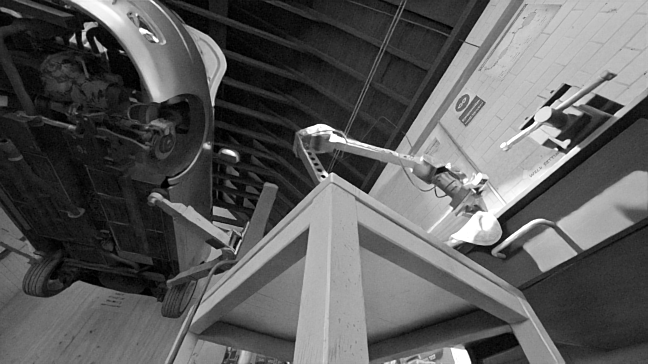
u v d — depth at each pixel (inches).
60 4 44.26
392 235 8.62
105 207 81.53
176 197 77.80
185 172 75.78
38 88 57.09
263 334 18.18
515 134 48.47
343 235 6.76
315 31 114.83
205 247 126.68
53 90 55.94
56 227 89.74
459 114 67.42
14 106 66.94
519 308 11.90
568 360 31.34
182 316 166.62
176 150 79.14
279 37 119.72
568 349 31.64
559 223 16.77
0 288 138.78
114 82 60.32
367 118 109.60
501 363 38.98
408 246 8.84
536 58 48.76
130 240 93.49
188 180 80.12
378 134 112.78
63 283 108.63
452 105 72.11
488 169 52.50
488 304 11.13
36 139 63.17
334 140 31.20
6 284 141.49
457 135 65.91
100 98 59.24
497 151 51.55
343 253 6.28
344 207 7.72
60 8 46.66
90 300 157.49
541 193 18.64
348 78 112.52
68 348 138.12
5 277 139.76
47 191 66.71
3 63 49.73
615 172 14.68
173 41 56.65
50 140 64.71
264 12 130.05
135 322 156.25
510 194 45.83
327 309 4.92
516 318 11.97
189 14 135.96
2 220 129.55
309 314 5.27
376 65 102.34
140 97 69.54
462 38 74.89
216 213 240.23
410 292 13.10
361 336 4.99
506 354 38.64
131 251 98.72
